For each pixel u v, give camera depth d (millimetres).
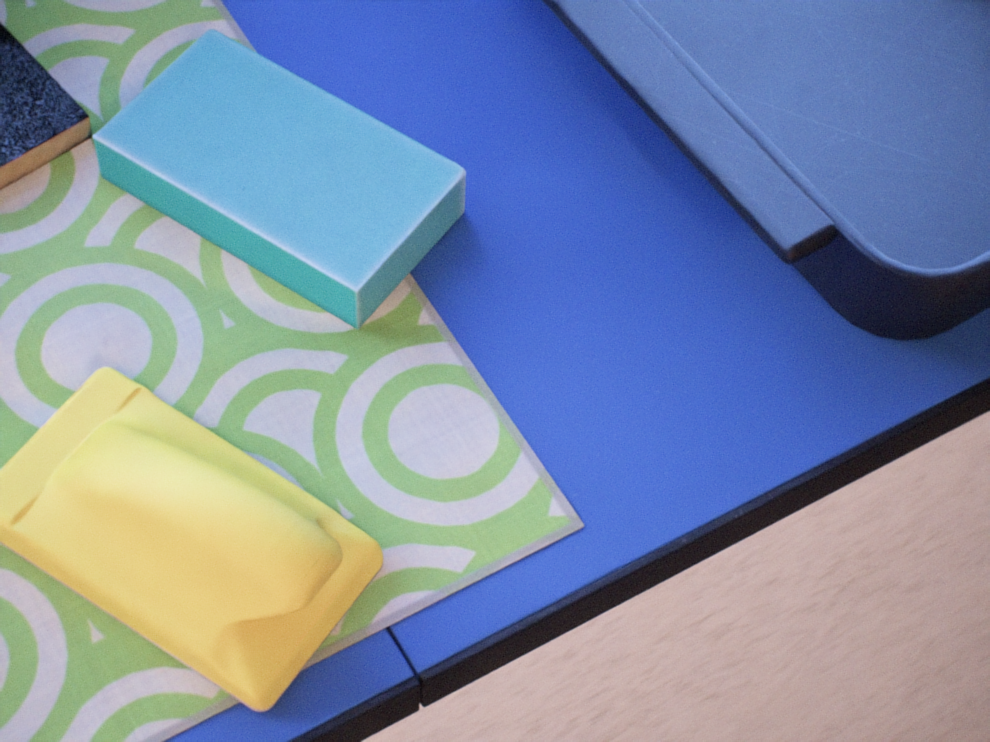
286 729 607
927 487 788
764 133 752
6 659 617
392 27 786
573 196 737
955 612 957
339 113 724
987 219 729
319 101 728
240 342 692
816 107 760
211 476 602
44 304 699
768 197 666
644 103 695
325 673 618
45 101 740
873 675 965
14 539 629
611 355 694
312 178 706
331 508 638
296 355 689
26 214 723
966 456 785
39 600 630
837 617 859
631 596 658
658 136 756
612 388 686
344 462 664
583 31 713
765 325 704
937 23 789
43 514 627
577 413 679
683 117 687
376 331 696
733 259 721
